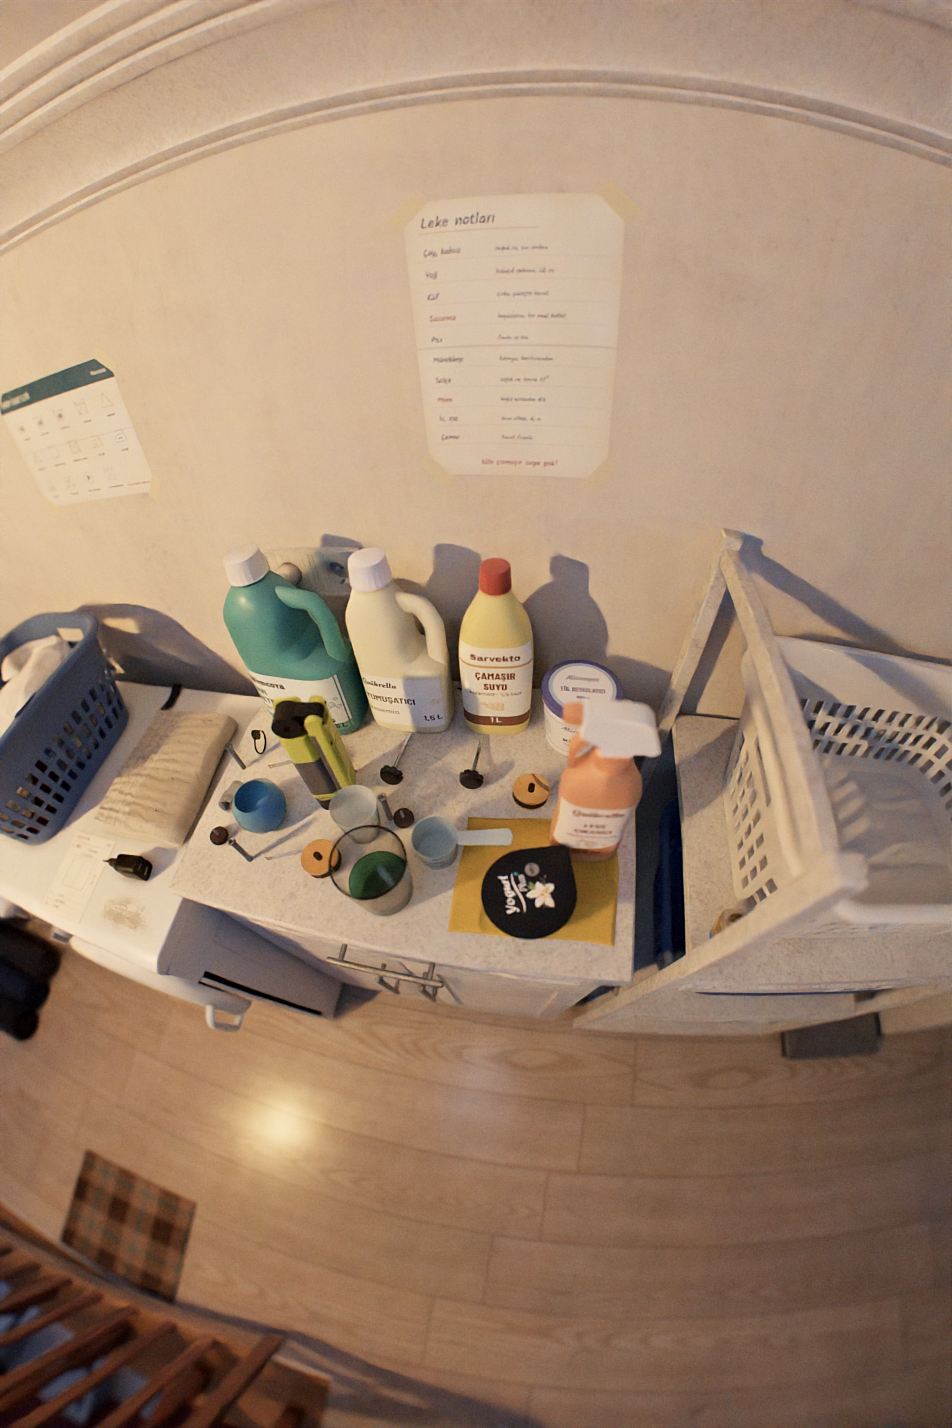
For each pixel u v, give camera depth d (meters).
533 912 0.480
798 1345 0.548
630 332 0.374
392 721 0.697
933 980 0.462
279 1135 0.959
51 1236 0.659
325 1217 0.828
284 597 0.555
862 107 0.165
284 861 0.580
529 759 0.682
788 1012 0.766
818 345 0.337
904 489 0.418
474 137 0.252
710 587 0.546
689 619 0.635
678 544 0.550
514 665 0.596
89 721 0.693
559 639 0.706
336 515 0.591
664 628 0.656
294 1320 0.642
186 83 0.183
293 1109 1.010
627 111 0.220
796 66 0.156
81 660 0.649
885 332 0.305
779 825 0.394
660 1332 0.625
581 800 0.458
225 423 0.494
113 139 0.215
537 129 0.242
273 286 0.365
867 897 0.533
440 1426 0.494
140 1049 1.064
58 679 0.593
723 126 0.214
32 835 0.597
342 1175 0.905
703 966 0.415
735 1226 0.779
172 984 0.716
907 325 0.292
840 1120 0.912
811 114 0.185
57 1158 0.805
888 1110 0.900
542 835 0.603
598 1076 1.079
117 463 0.540
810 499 0.463
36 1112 0.876
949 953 0.466
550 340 0.393
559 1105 1.034
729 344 0.361
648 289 0.339
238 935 0.730
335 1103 1.030
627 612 0.646
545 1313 0.680
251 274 0.354
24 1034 0.990
